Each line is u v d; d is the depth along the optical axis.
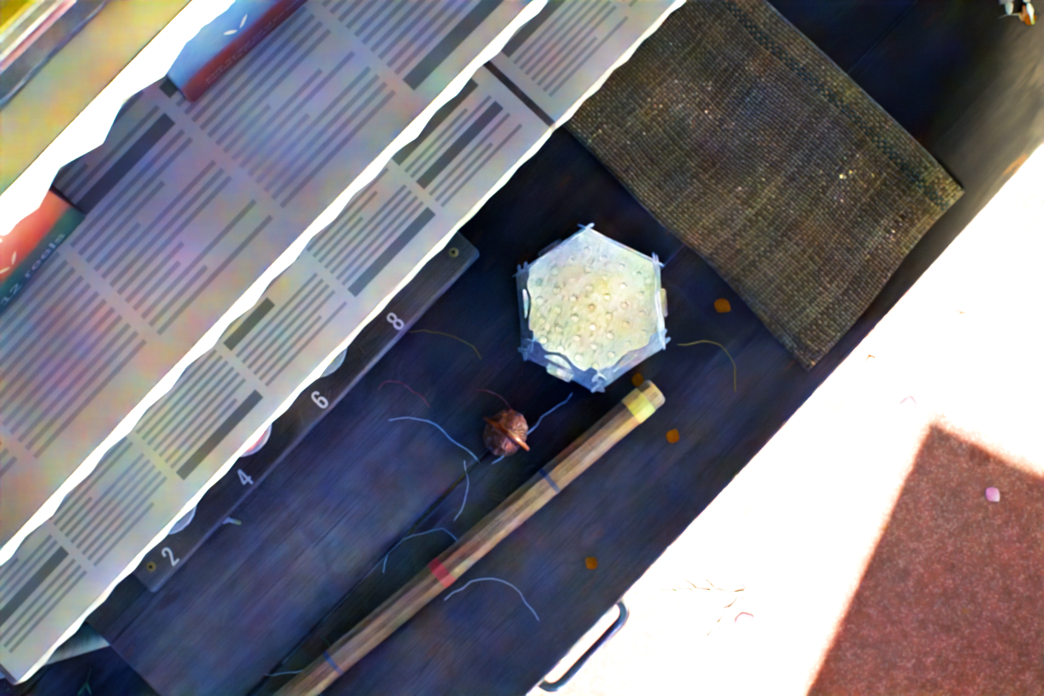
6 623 1.006
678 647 2.139
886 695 2.131
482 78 1.036
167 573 1.337
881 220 1.376
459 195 1.029
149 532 1.011
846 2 1.400
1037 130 1.387
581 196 1.385
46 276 0.723
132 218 0.725
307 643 1.352
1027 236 2.187
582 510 1.361
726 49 1.391
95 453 0.720
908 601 2.143
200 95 0.728
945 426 2.164
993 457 2.160
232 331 1.022
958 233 1.379
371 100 0.729
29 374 0.719
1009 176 1.384
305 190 0.726
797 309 1.370
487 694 1.347
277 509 1.362
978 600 2.142
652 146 1.383
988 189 1.383
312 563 1.358
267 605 1.355
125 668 1.873
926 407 2.166
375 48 0.731
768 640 2.139
